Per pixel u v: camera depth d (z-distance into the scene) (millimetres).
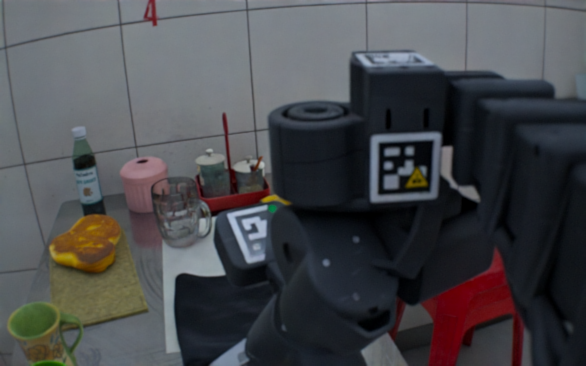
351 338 226
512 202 169
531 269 139
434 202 221
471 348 1706
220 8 1160
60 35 1082
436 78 199
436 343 1260
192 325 758
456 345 1235
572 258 124
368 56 230
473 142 210
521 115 162
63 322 639
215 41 1187
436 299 1261
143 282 882
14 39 1048
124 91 1173
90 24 1092
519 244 150
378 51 242
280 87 1270
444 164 1479
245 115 1274
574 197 122
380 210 230
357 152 222
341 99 1323
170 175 1281
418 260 218
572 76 1491
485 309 1243
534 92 202
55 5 1050
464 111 205
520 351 1327
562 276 129
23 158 1161
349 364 272
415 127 207
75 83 1133
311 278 222
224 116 1119
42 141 1159
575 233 122
